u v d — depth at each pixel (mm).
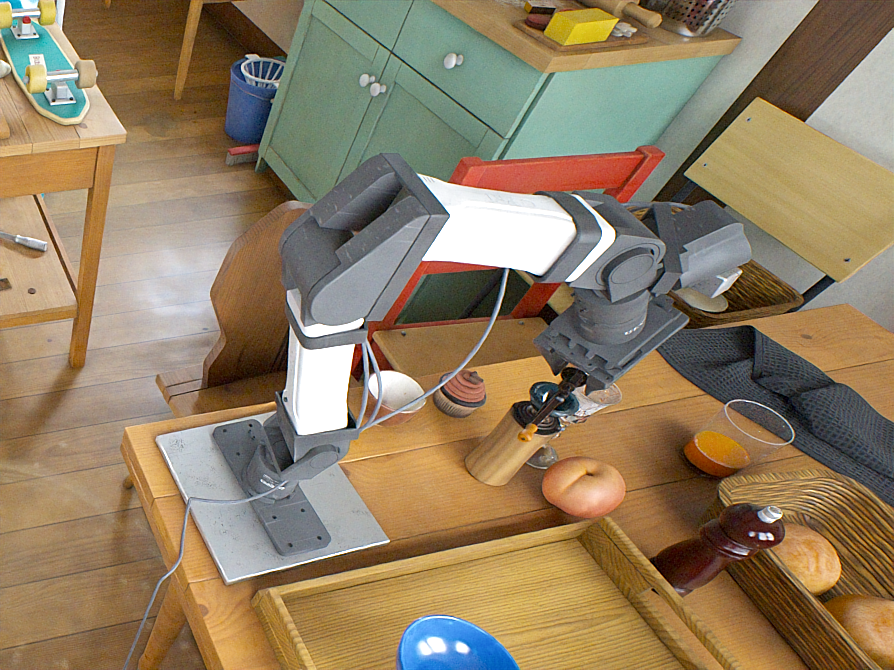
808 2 1443
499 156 1697
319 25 2251
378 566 817
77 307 1910
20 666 1507
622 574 821
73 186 1602
